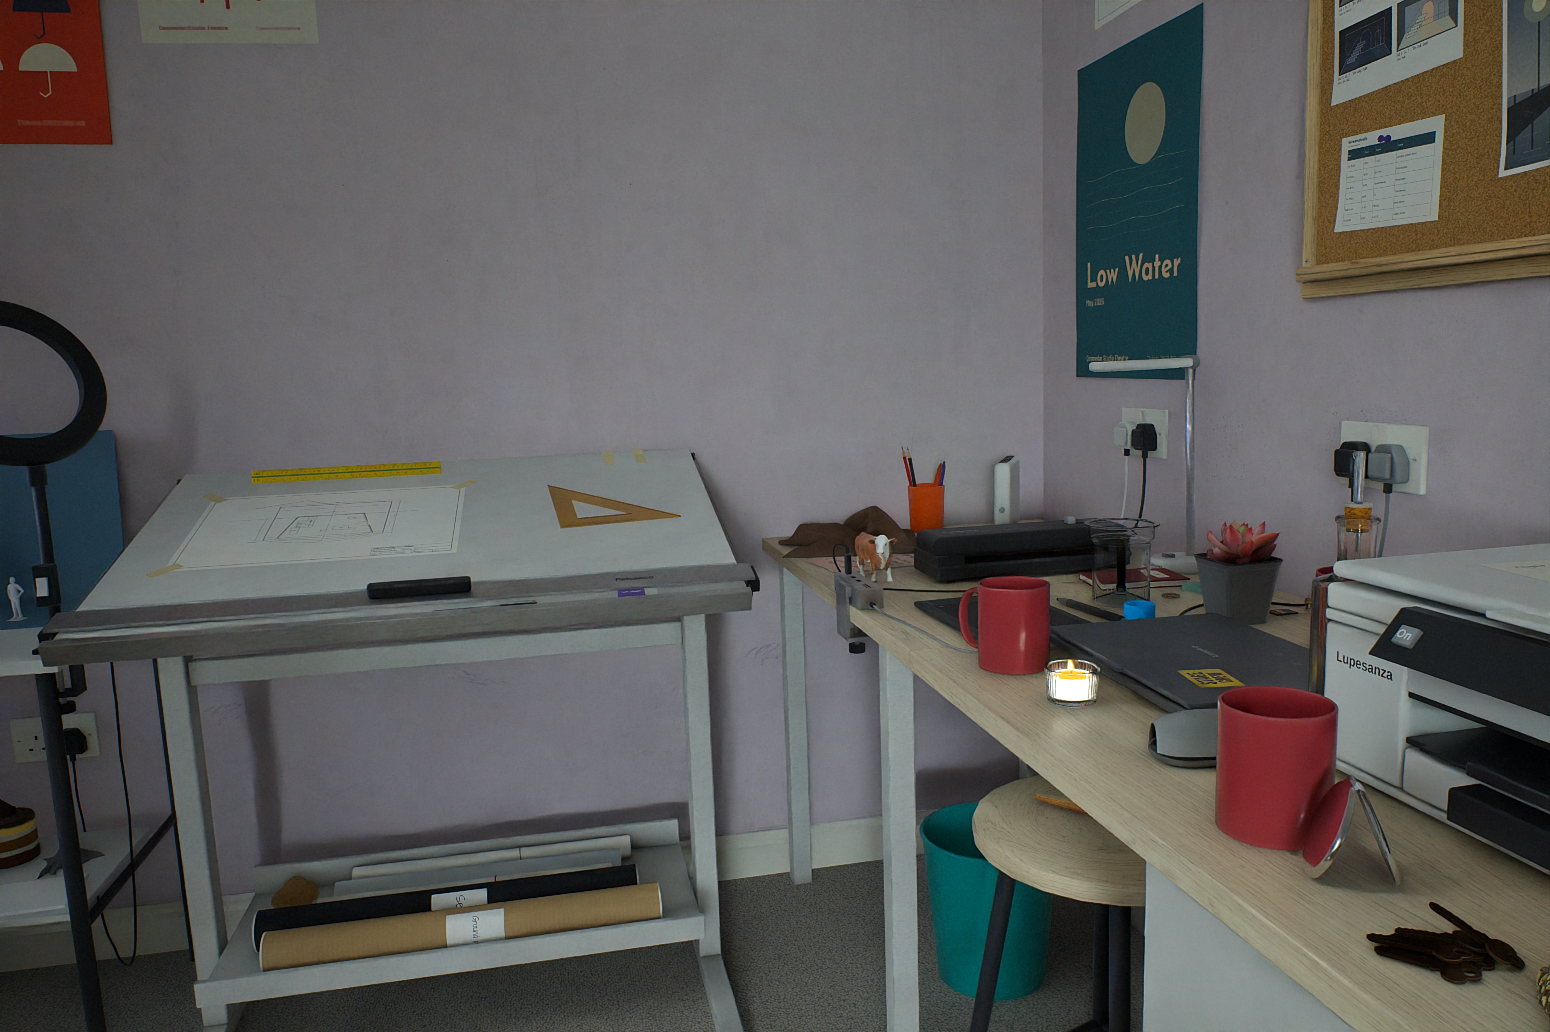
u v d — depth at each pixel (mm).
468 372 2098
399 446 2089
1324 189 1457
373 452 2080
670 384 2183
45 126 1887
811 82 2163
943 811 2005
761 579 2278
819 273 2218
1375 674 845
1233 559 1417
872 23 2173
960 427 2327
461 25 2012
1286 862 748
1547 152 1127
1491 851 751
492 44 2028
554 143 2075
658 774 2287
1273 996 701
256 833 2127
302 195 1993
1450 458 1295
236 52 1938
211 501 1844
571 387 2143
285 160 1979
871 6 2168
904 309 2266
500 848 2055
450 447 2109
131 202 1934
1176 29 1779
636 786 2280
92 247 1931
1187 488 1750
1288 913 680
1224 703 790
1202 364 1778
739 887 2299
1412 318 1338
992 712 1091
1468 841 768
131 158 1925
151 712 2056
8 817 1792
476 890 1823
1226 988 753
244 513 1797
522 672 2197
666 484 1965
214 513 1795
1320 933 655
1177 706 1042
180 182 1947
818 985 1925
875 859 2404
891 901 1590
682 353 2180
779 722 2329
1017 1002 1851
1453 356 1281
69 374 1950
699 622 1868
